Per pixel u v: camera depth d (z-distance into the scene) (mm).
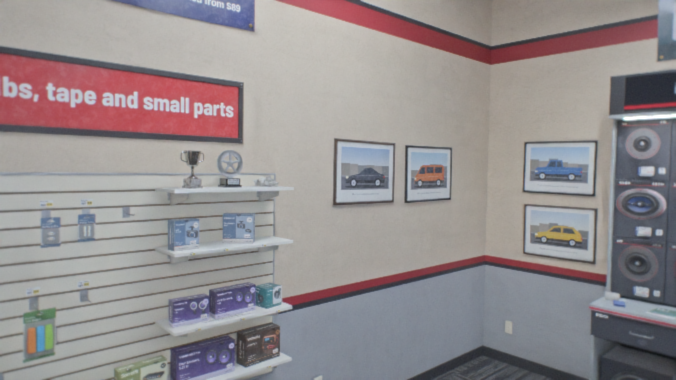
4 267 2004
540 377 4211
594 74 3893
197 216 2597
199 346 2450
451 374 4243
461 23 4221
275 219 2954
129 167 2350
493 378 4176
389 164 3629
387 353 3724
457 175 4275
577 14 3983
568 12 4037
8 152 2013
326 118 3201
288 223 3022
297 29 3008
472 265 4505
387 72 3592
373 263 3574
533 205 4267
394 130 3673
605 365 3380
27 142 2057
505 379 4160
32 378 2090
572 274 4046
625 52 3723
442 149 4082
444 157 4106
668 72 3162
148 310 2427
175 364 2362
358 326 3492
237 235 2585
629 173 3449
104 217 2263
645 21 3620
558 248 4116
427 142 3959
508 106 4450
